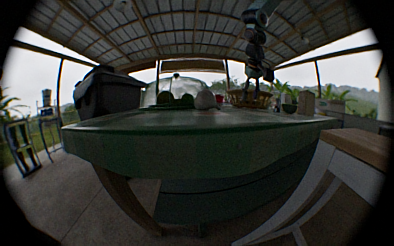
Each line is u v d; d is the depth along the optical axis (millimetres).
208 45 2365
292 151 102
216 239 252
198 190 326
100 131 79
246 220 351
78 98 380
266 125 91
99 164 82
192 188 339
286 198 370
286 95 453
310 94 207
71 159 572
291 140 98
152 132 84
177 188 335
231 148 89
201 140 86
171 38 1967
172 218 187
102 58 1687
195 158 89
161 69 2766
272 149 95
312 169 56
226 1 639
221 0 637
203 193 315
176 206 241
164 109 279
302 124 99
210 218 189
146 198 592
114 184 158
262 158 93
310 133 106
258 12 68
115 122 108
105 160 81
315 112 1070
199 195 299
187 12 1002
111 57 1912
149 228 220
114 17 559
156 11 856
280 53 1754
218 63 2852
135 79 837
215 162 90
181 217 194
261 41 131
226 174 91
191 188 339
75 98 386
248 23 113
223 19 1185
